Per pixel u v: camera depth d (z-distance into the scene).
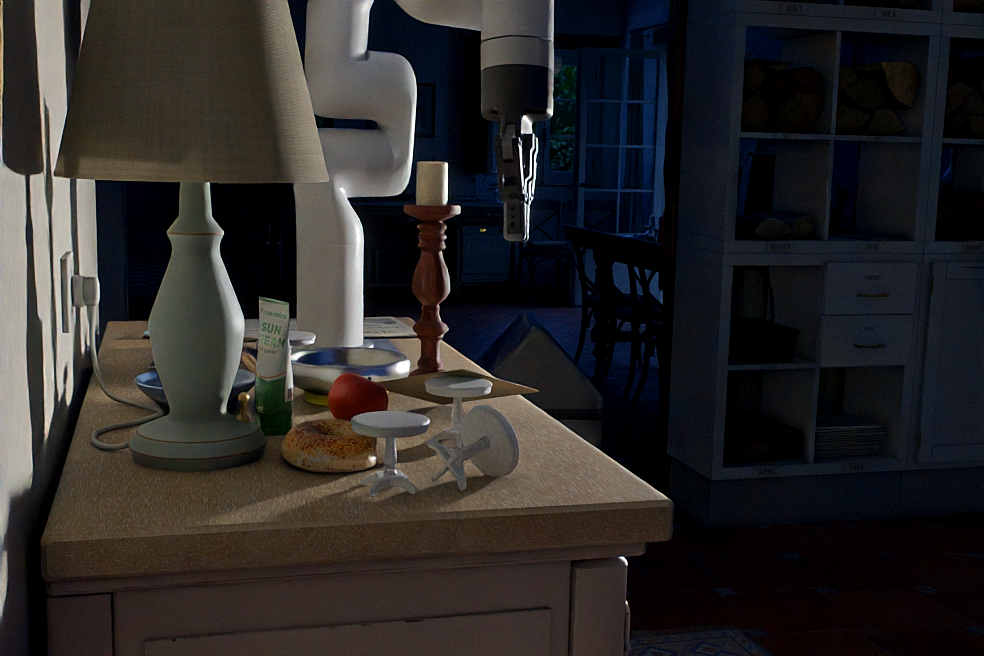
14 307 0.915
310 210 1.672
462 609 1.050
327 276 1.682
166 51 1.020
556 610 1.073
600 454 1.213
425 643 1.040
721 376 4.163
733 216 4.082
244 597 0.998
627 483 1.108
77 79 1.065
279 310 1.248
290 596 1.008
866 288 4.235
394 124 1.703
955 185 4.716
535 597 1.066
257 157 1.041
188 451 1.113
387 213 10.371
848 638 3.338
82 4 1.795
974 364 4.407
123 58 1.026
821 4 4.045
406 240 10.984
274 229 10.262
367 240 10.891
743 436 4.376
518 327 3.364
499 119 1.256
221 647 0.994
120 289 3.619
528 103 1.210
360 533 0.986
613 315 6.866
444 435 1.244
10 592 0.860
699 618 3.456
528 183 1.252
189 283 1.119
